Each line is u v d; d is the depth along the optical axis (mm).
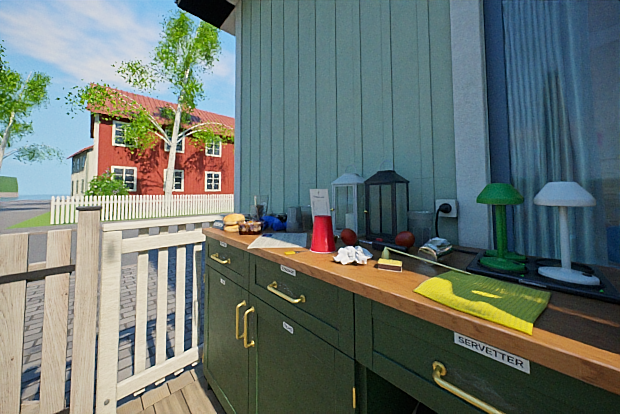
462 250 718
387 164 1025
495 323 331
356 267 579
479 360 349
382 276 517
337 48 1268
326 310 585
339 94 1248
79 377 925
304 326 638
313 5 1417
